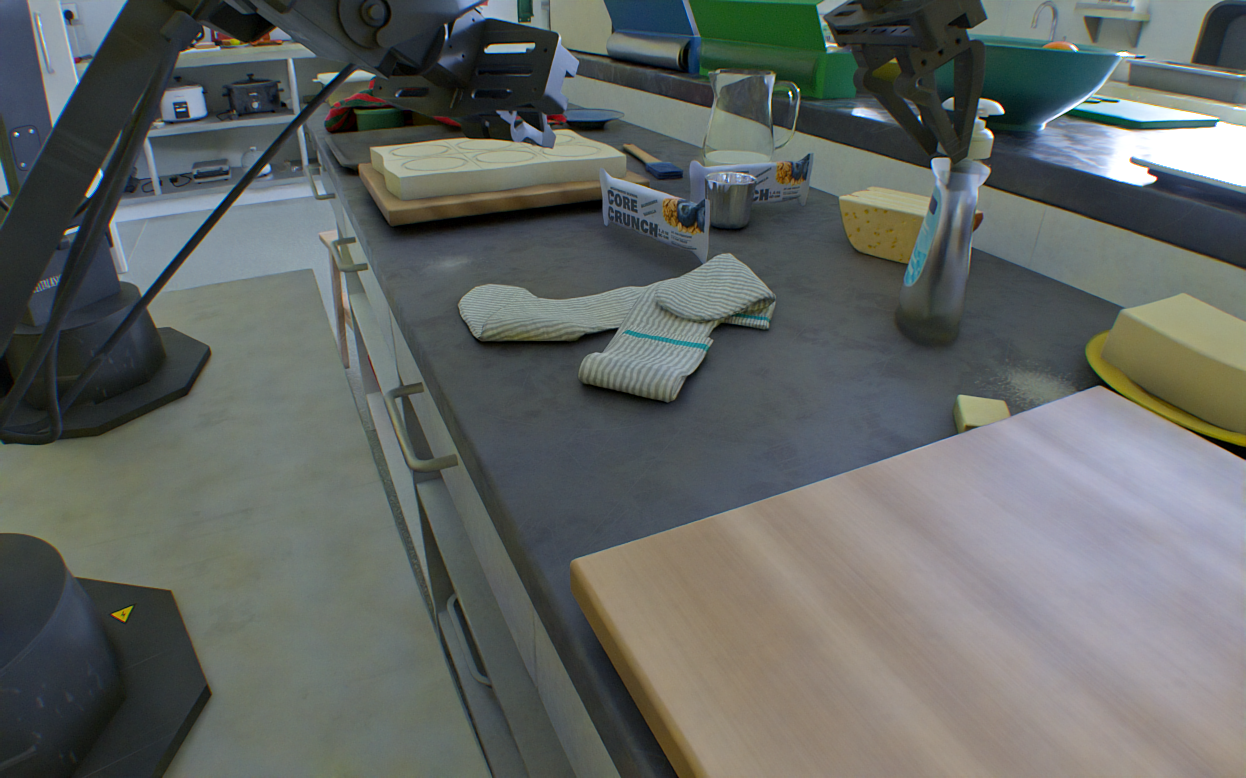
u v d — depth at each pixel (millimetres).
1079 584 261
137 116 223
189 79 4250
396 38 265
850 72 951
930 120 434
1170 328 425
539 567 315
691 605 256
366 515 490
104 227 217
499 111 457
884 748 204
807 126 911
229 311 800
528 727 761
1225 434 377
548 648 404
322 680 369
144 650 369
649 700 224
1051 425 361
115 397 610
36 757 283
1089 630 241
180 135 4366
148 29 242
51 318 214
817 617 251
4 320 251
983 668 229
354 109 1225
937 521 296
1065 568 269
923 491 314
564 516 346
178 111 3941
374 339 1611
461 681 1159
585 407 435
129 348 612
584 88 1520
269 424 591
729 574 270
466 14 423
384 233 740
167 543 459
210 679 366
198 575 434
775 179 801
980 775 195
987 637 240
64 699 300
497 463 384
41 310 574
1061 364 487
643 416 426
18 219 241
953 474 325
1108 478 320
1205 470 324
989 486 317
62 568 323
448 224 766
